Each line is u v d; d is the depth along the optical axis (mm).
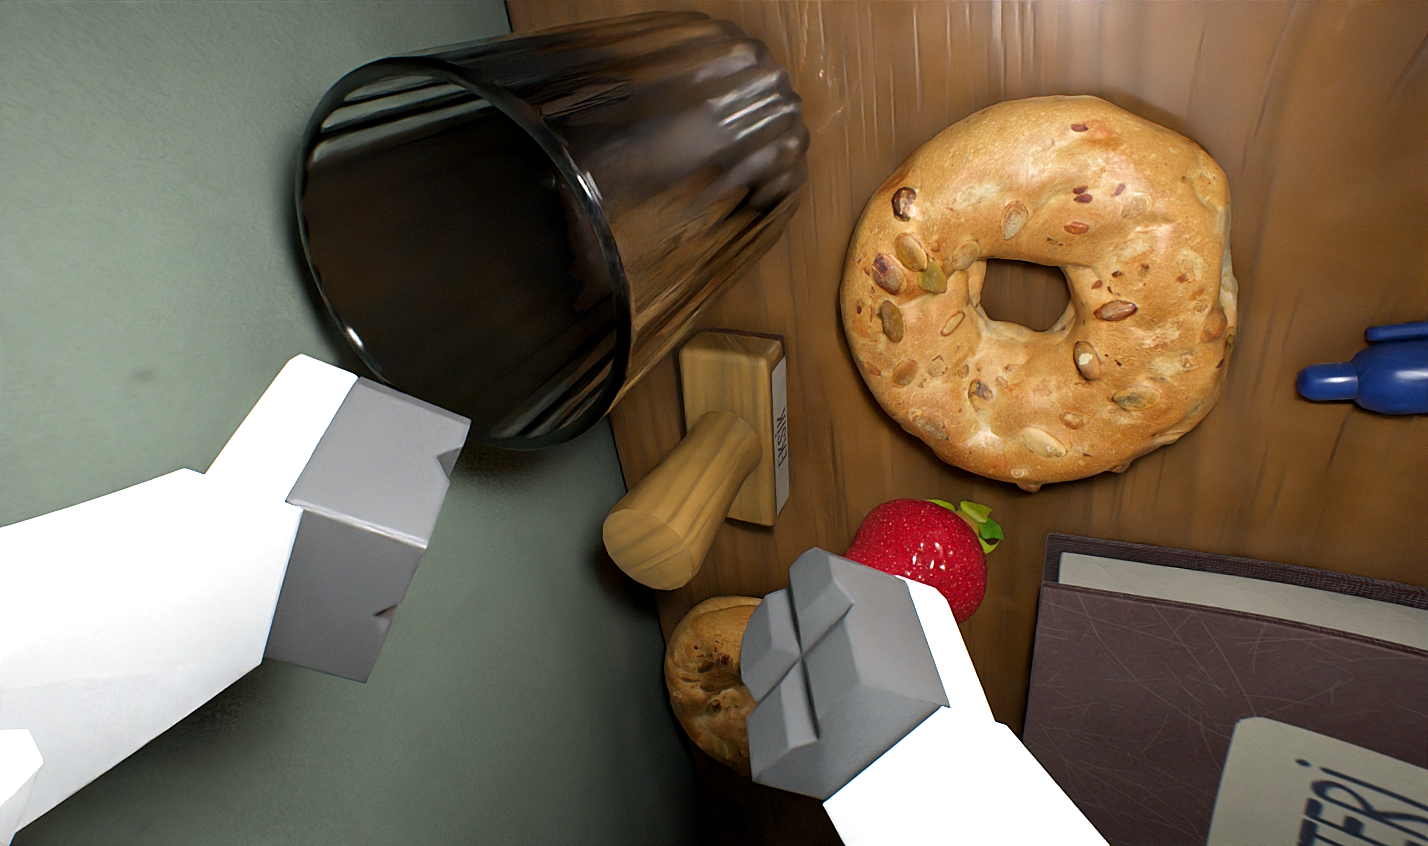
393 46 175
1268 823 196
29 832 128
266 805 160
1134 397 151
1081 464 165
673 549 173
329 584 52
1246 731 185
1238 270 155
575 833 275
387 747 191
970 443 175
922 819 63
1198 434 176
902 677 63
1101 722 204
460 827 218
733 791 351
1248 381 165
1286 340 158
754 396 204
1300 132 140
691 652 268
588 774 280
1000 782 58
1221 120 144
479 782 225
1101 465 163
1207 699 185
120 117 126
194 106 135
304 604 53
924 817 63
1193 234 133
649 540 175
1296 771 185
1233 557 186
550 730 256
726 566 273
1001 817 58
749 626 81
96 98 123
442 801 211
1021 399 167
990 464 175
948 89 163
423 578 198
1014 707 247
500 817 235
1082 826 58
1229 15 136
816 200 189
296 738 166
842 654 64
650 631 315
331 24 159
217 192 141
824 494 236
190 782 145
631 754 309
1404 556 171
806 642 72
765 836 361
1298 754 182
